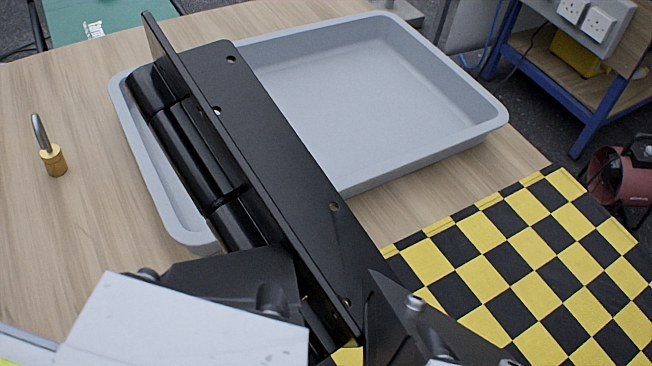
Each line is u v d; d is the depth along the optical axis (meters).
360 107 0.494
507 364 0.102
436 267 0.379
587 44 1.501
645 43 1.364
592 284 0.380
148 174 0.363
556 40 1.837
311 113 0.481
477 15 1.939
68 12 1.288
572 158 1.795
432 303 0.357
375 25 0.564
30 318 0.316
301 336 0.094
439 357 0.106
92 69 0.504
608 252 0.404
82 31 1.227
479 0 1.876
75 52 0.522
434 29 1.912
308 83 0.512
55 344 0.088
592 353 0.338
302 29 0.516
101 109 0.463
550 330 0.349
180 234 0.331
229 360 0.083
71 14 1.281
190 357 0.080
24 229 0.363
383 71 0.540
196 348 0.082
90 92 0.478
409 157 0.402
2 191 0.385
